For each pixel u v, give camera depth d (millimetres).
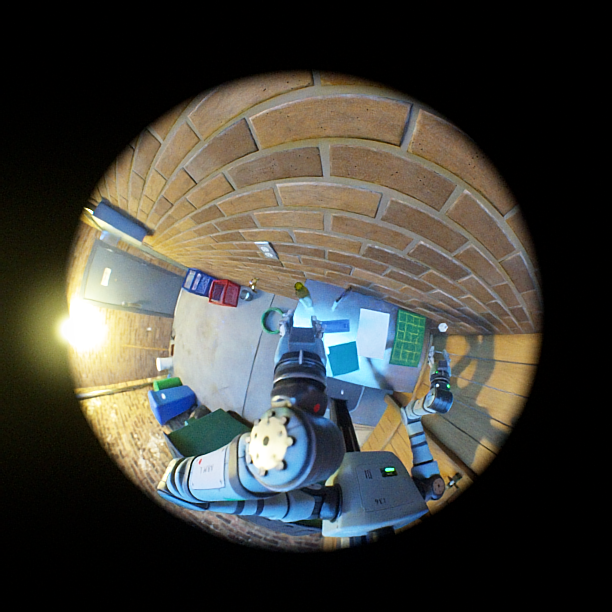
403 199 97
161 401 751
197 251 576
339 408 731
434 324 489
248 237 350
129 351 767
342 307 548
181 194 132
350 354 496
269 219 250
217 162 81
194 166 72
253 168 109
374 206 137
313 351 128
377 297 522
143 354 1088
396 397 848
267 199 184
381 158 56
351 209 163
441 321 401
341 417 619
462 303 199
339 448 51
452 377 356
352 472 142
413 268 228
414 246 169
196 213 223
